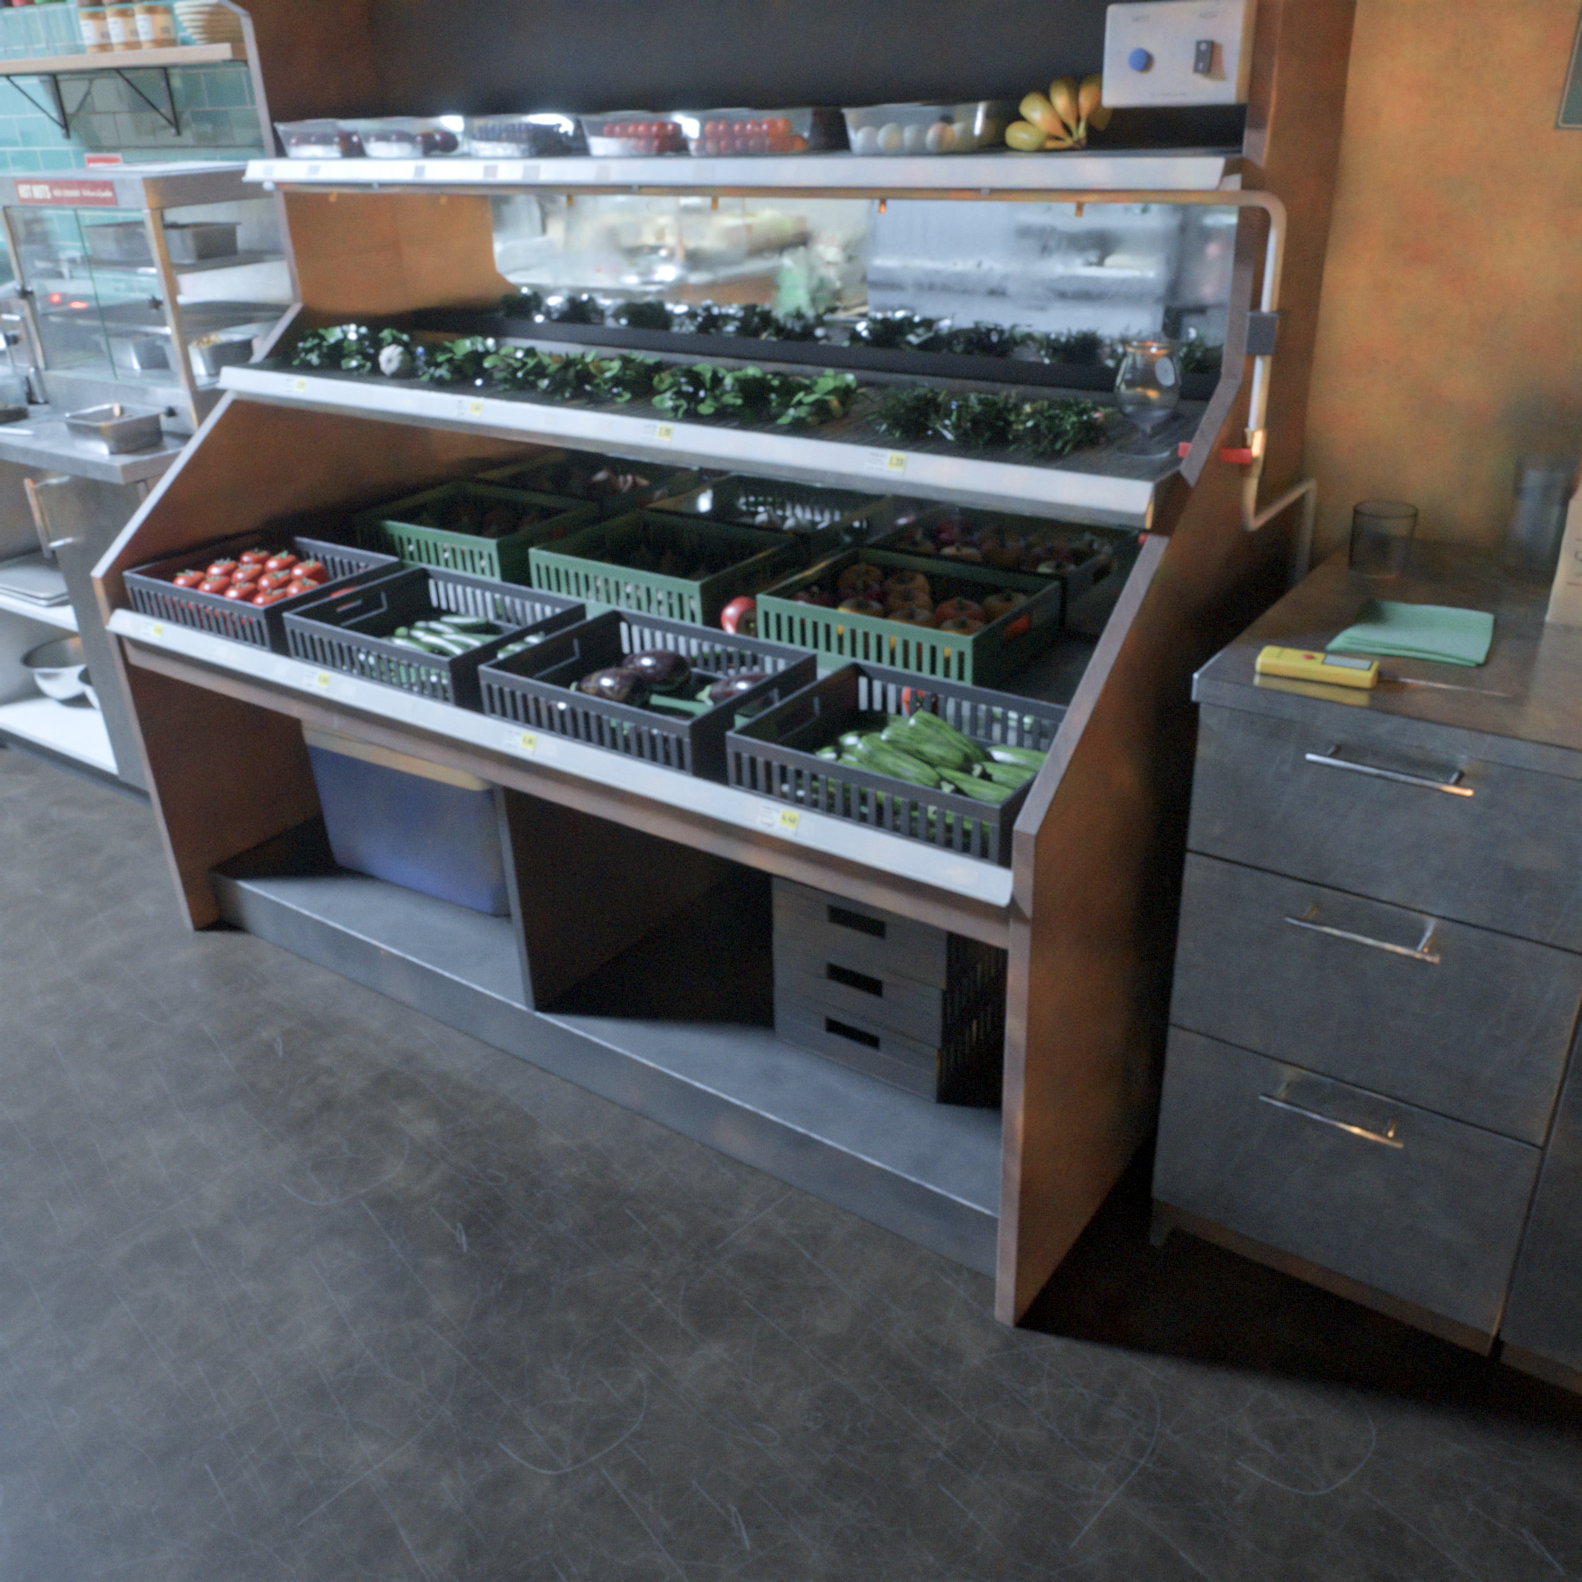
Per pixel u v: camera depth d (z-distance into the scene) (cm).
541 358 241.2
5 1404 187.4
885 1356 188.9
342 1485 174.6
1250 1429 176.7
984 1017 223.8
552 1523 168.9
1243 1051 180.4
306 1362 191.7
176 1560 166.5
